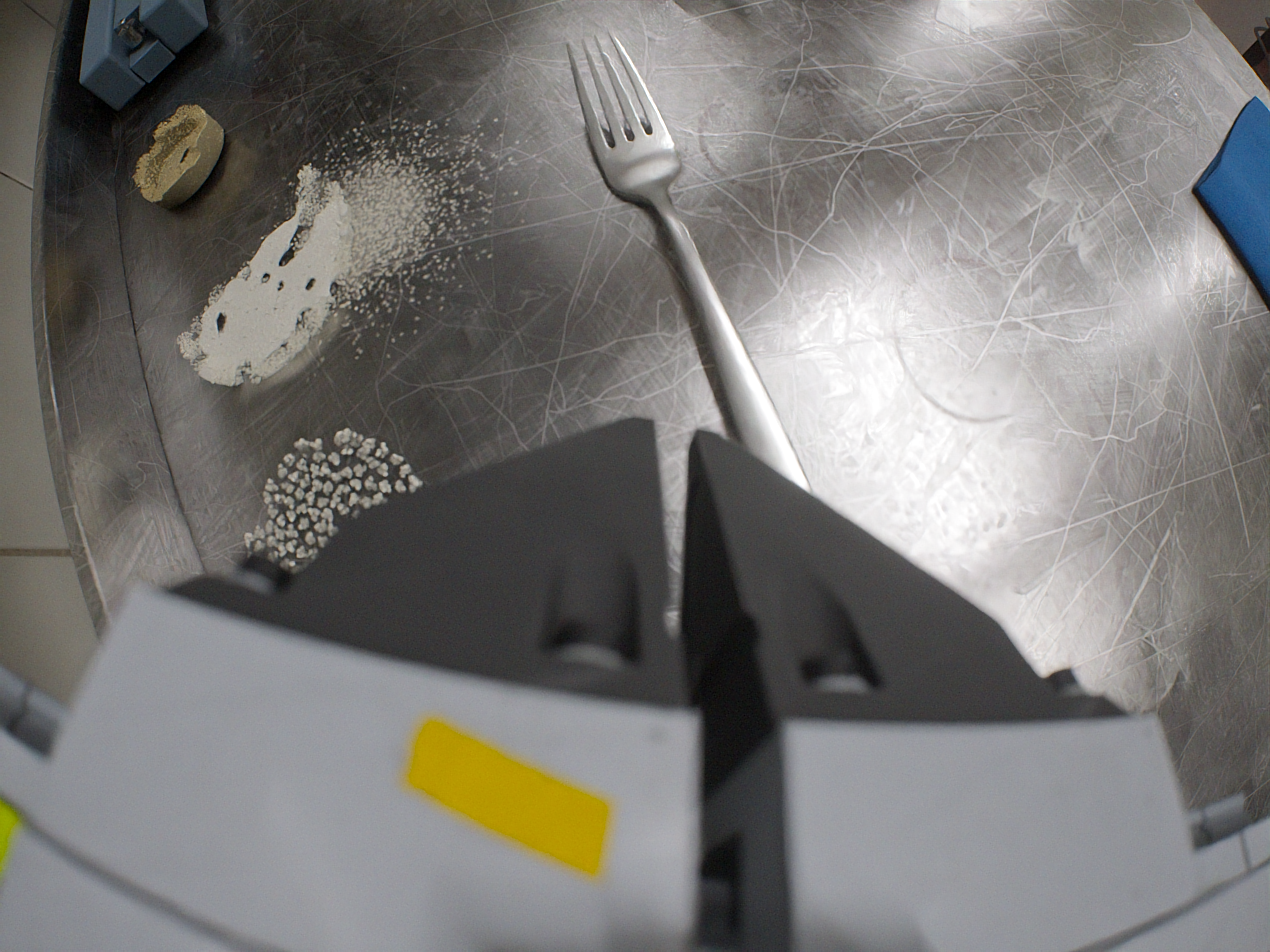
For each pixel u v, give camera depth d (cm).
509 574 5.1
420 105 21.2
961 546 17.9
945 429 18.3
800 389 18.8
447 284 20.2
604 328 19.6
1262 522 16.5
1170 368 17.6
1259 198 16.8
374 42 22.0
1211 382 17.3
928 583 6.4
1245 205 16.5
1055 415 18.0
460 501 6.1
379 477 19.8
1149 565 17.1
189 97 23.2
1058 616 17.3
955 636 5.4
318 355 20.5
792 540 6.8
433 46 21.6
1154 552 17.1
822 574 6.2
